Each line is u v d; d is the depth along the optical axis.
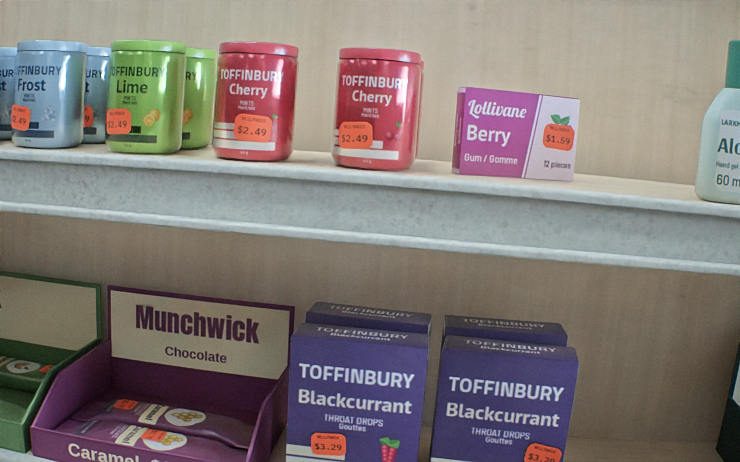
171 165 0.369
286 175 0.363
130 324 0.522
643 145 0.495
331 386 0.398
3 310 0.534
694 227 0.349
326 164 0.403
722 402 0.515
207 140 0.458
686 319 0.509
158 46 0.386
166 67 0.391
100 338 0.527
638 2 0.480
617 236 0.354
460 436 0.396
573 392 0.381
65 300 0.525
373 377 0.394
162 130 0.396
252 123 0.381
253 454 0.415
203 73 0.444
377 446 0.401
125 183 0.380
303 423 0.403
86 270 0.558
